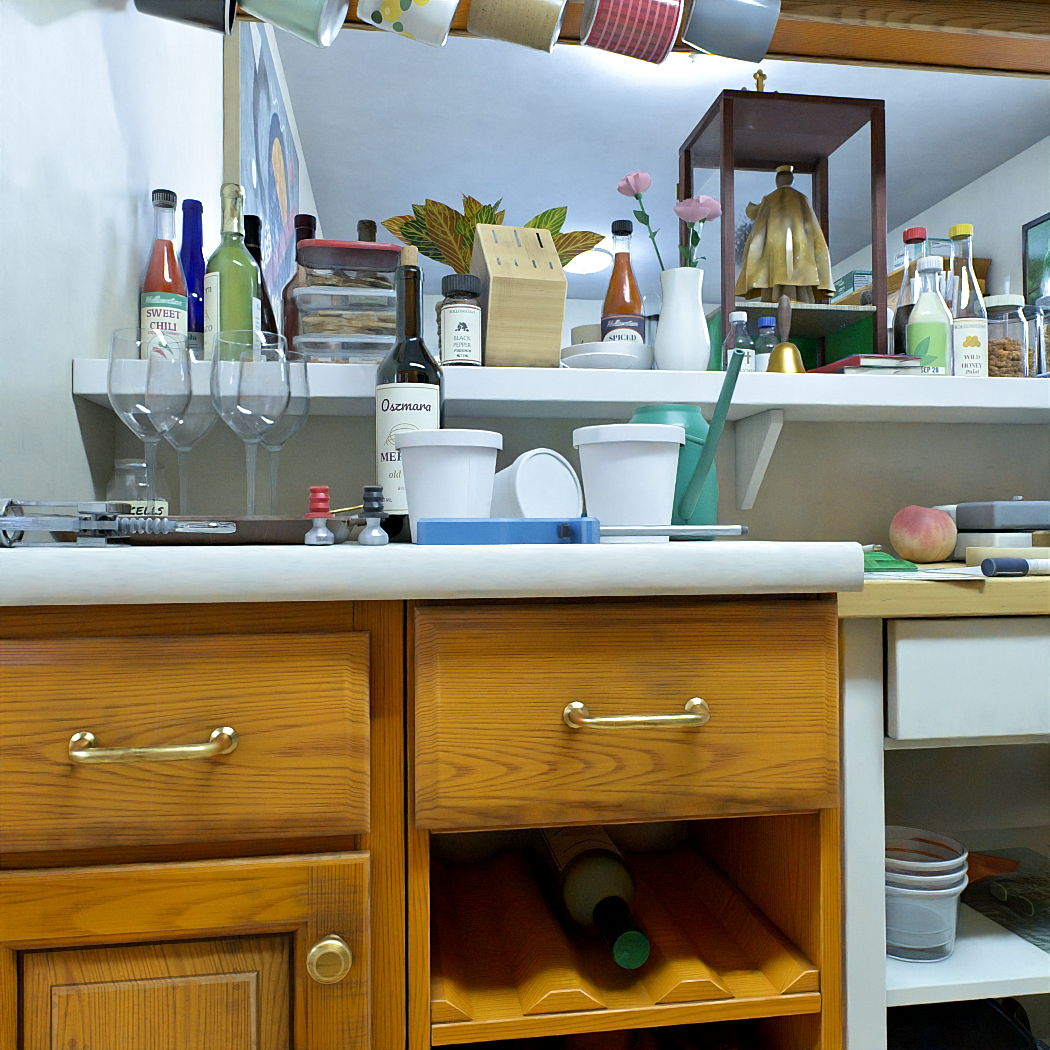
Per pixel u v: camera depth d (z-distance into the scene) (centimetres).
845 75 305.8
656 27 116.3
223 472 119.0
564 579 68.2
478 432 83.2
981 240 394.2
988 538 115.9
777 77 306.8
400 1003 70.2
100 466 111.3
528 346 115.2
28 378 89.4
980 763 133.9
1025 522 115.0
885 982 84.6
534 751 70.0
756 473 122.6
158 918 65.9
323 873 67.6
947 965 89.4
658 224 453.1
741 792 72.3
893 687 83.7
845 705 84.3
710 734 72.0
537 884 94.4
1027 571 85.9
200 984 66.3
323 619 69.8
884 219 141.4
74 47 102.8
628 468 79.4
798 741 73.0
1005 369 141.6
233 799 66.7
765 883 86.5
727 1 116.8
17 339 86.9
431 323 584.2
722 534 76.9
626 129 345.8
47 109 94.7
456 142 356.5
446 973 76.0
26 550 63.5
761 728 72.6
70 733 65.1
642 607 71.9
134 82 126.7
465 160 373.8
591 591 68.7
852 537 131.5
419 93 316.5
